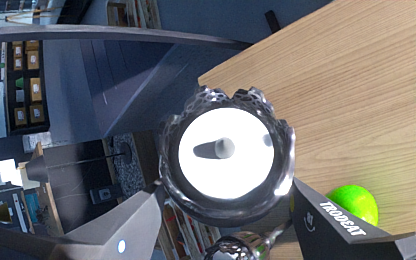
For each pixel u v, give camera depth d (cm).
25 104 447.1
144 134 193.0
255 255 22.8
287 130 9.8
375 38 24.2
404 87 22.7
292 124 33.7
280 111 34.7
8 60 465.5
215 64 122.5
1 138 430.1
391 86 23.8
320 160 31.3
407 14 20.7
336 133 29.4
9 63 466.5
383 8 22.7
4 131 436.4
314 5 70.3
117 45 123.0
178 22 64.1
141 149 188.2
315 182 32.1
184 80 125.0
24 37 44.1
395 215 24.4
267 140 10.6
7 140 438.8
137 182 198.7
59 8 42.1
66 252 5.3
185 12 60.2
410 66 21.8
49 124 475.7
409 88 22.3
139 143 188.4
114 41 125.1
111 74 130.4
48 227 273.1
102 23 53.4
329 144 30.2
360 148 27.4
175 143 12.4
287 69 33.1
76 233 7.5
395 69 23.2
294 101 33.0
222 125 11.1
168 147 11.3
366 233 6.8
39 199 285.0
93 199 203.4
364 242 6.0
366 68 25.7
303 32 30.6
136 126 156.3
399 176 24.0
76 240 7.1
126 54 117.2
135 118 145.2
